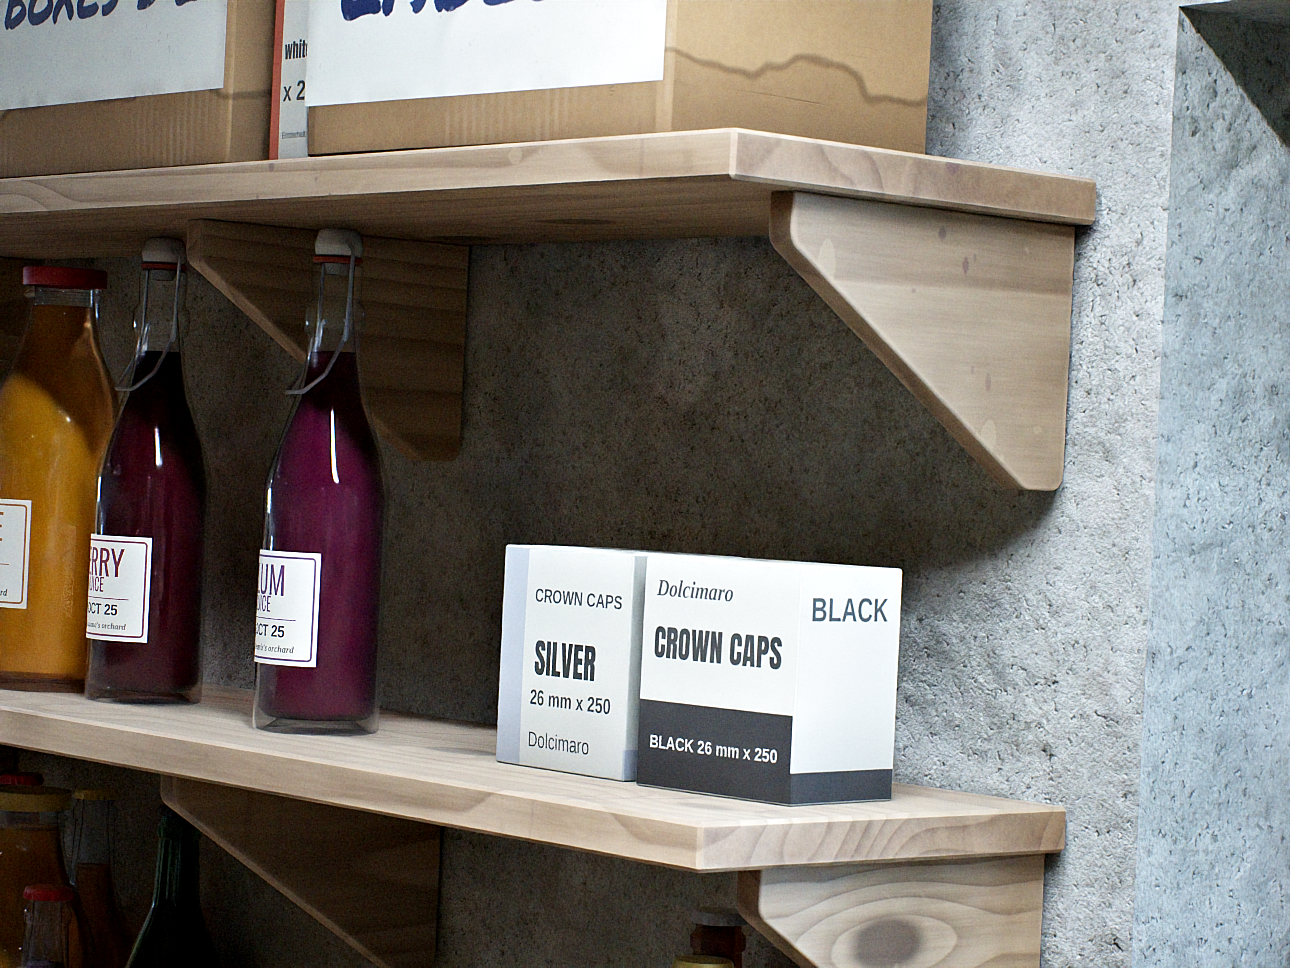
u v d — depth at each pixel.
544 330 1.898
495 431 1.929
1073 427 1.591
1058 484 1.587
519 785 1.552
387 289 1.910
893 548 1.679
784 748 1.513
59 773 2.281
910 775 1.665
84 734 1.805
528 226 1.769
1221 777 1.590
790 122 1.536
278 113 1.727
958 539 1.645
